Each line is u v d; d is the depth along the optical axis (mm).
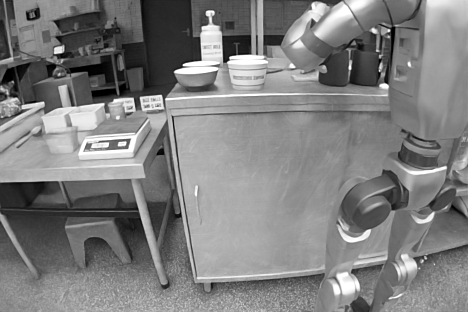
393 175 534
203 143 763
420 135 440
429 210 634
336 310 701
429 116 408
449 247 1062
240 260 992
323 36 416
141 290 1103
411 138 507
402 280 686
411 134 506
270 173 819
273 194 855
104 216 925
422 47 364
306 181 839
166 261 1265
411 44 390
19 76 1484
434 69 366
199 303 1051
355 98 706
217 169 804
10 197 1572
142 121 974
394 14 354
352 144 803
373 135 791
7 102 1068
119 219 1243
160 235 1137
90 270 1188
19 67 1456
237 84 727
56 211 910
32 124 1148
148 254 1305
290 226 923
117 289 1099
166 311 1011
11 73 1467
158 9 4525
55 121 1052
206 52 1106
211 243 943
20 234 1382
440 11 320
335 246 643
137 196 882
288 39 460
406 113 456
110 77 4960
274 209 884
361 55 769
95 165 794
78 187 1881
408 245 694
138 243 1375
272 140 768
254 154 787
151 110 1254
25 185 1636
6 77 1417
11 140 992
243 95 693
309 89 742
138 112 1285
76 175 802
